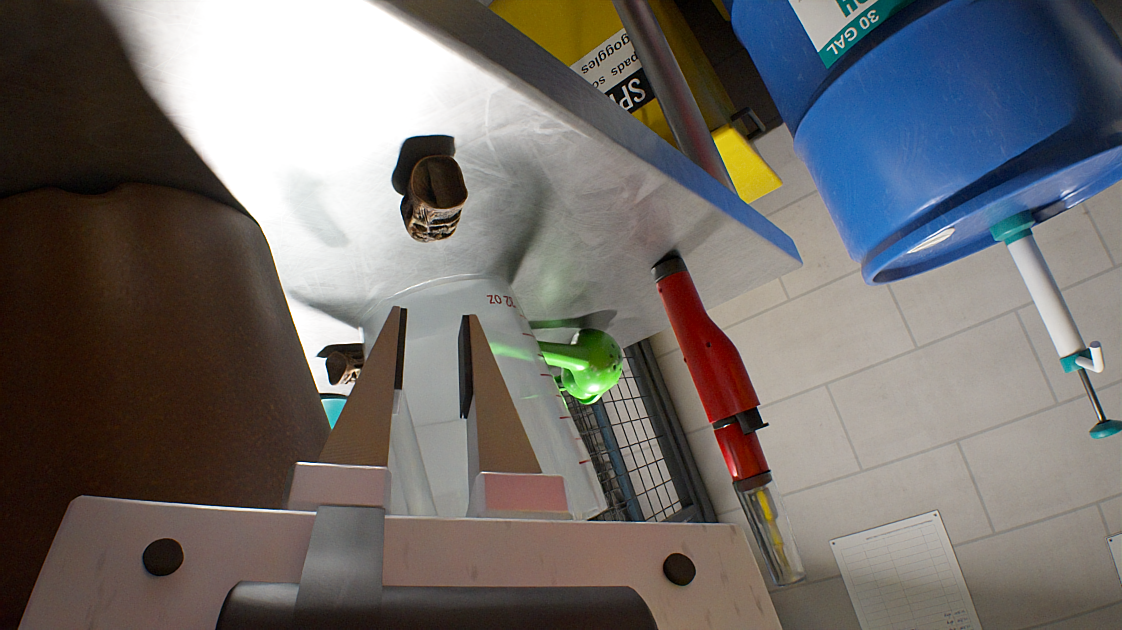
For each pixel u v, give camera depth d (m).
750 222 0.467
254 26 0.144
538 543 0.112
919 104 0.755
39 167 0.158
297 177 0.209
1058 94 0.667
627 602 0.096
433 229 0.237
